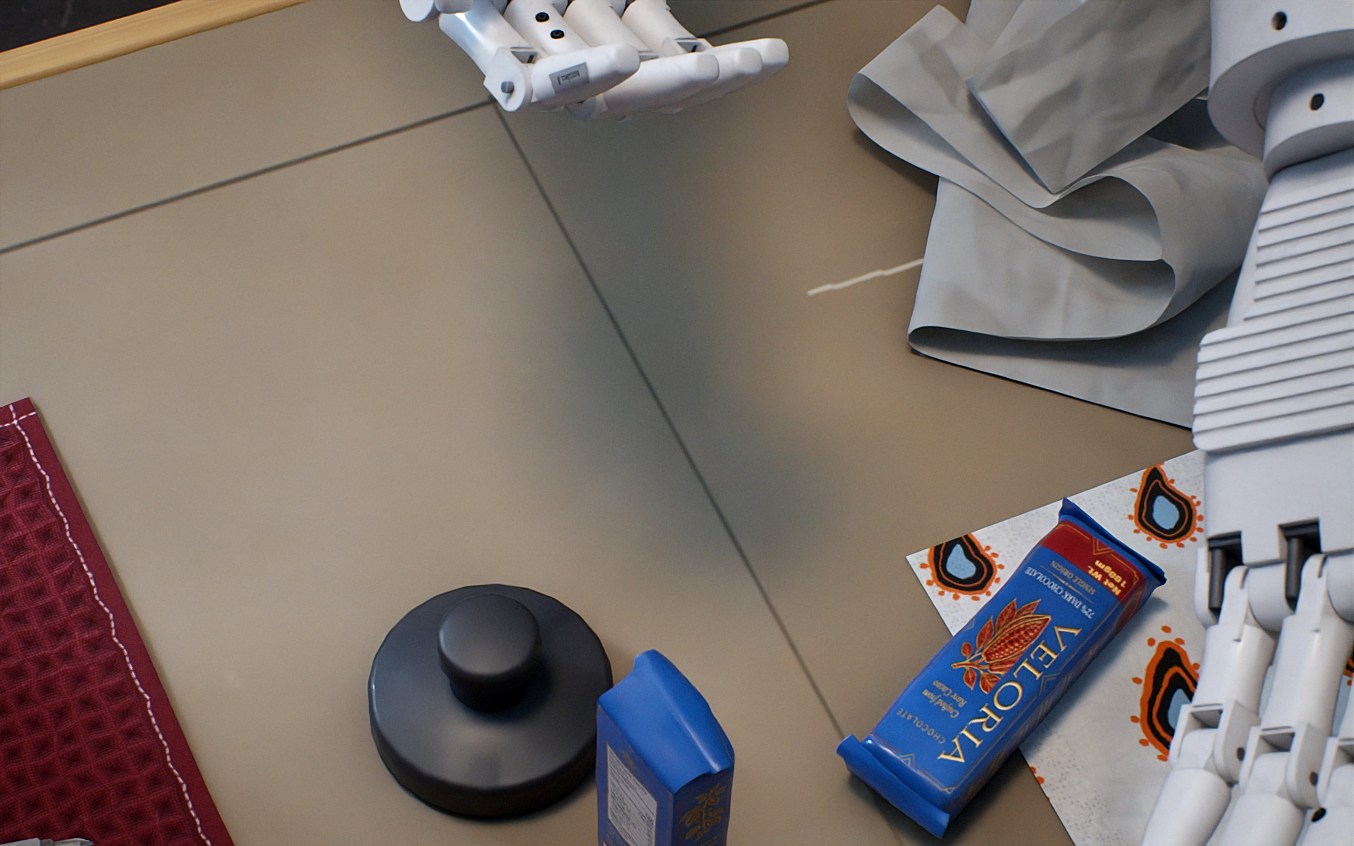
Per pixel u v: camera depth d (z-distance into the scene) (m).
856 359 0.905
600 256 0.928
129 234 0.930
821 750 0.821
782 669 0.837
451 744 0.797
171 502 0.868
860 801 0.811
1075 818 0.808
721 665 0.837
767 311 0.916
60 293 0.915
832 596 0.852
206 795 0.805
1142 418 0.894
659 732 0.694
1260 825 0.553
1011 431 0.890
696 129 0.962
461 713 0.802
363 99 0.967
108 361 0.899
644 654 0.705
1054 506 0.872
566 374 0.900
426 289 0.919
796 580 0.855
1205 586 0.600
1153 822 0.572
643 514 0.868
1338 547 0.573
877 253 0.932
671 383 0.898
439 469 0.877
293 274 0.921
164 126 0.958
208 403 0.890
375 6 0.993
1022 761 0.820
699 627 0.845
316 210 0.938
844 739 0.798
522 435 0.885
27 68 0.972
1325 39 0.580
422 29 0.987
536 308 0.915
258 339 0.905
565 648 0.817
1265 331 0.595
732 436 0.887
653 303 0.917
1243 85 0.605
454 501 0.870
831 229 0.937
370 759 0.816
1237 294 0.610
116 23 0.986
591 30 0.735
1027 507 0.873
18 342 0.903
